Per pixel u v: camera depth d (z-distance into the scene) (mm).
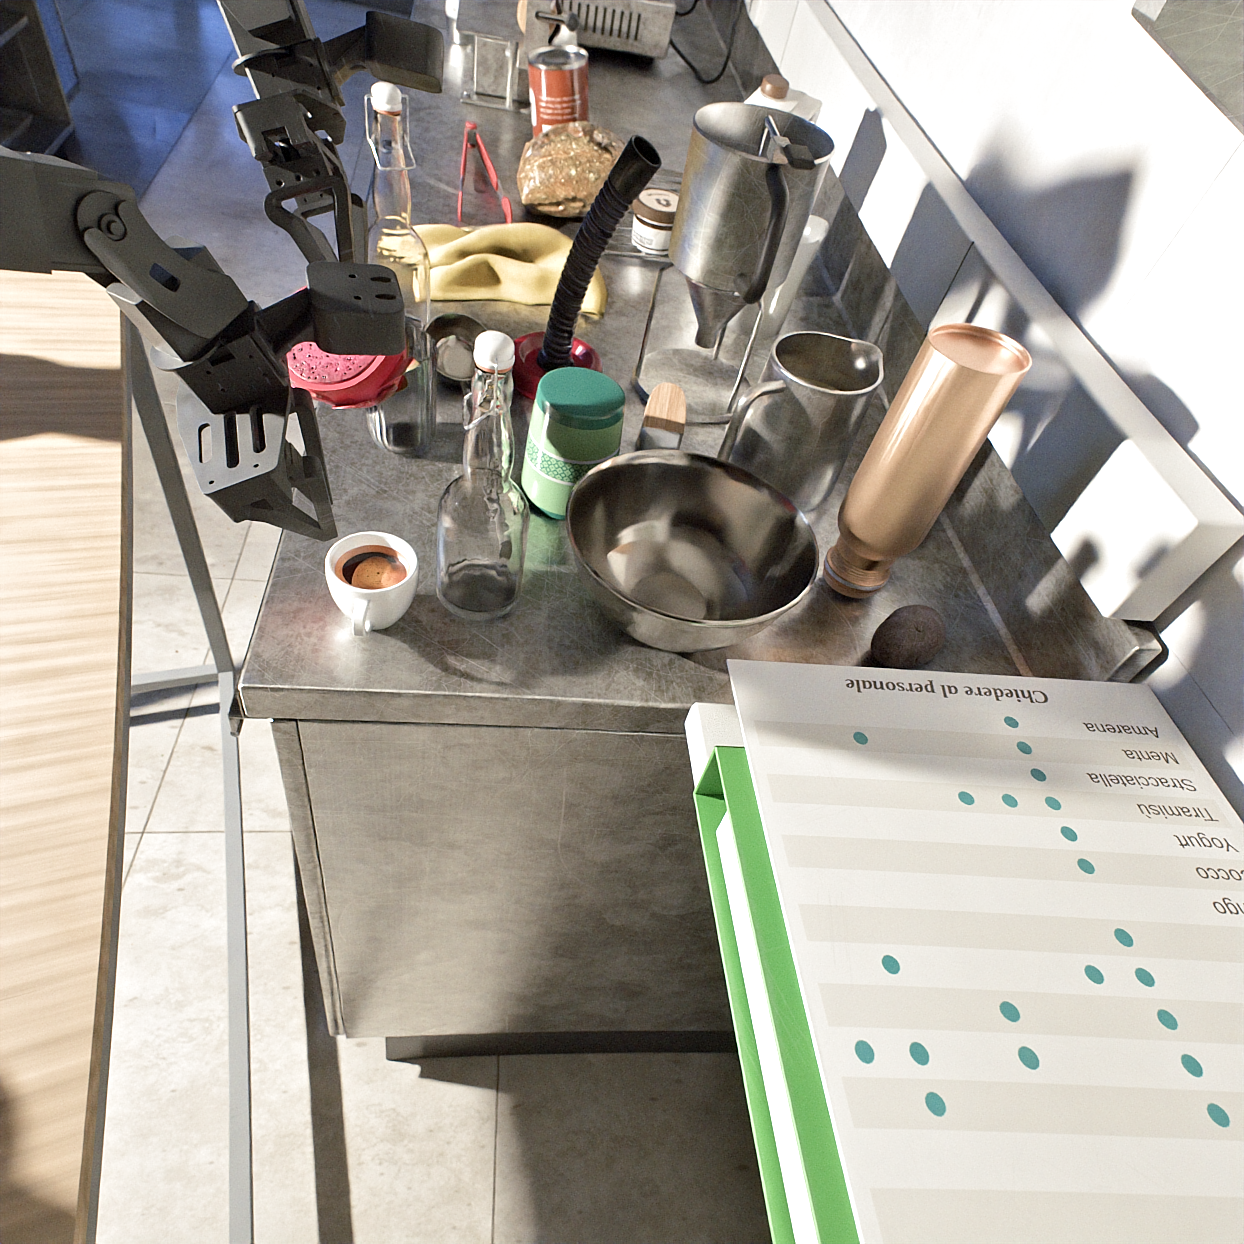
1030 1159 393
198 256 429
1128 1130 409
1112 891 492
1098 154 743
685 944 1007
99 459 798
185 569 1841
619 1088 1294
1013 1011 436
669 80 1661
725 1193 1233
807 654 706
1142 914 485
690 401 937
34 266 371
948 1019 427
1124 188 710
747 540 732
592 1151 1237
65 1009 498
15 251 365
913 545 697
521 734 663
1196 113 652
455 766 692
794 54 1359
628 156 748
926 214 915
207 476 447
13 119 2737
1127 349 687
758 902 453
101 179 384
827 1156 382
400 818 749
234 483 439
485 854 811
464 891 867
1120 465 623
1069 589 689
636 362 981
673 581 733
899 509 665
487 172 1238
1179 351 641
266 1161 1178
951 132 969
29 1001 498
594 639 679
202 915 1369
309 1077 1245
